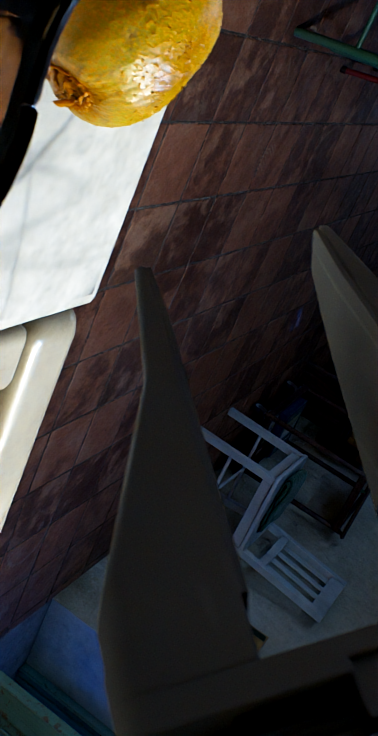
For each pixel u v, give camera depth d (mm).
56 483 2964
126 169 331
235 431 4825
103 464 3278
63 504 3129
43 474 2825
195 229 2830
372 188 4569
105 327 2635
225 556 126
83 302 360
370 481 182
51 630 3644
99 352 2696
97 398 2878
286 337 4684
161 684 114
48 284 327
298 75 2889
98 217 332
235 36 2362
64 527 3266
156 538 129
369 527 5048
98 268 355
